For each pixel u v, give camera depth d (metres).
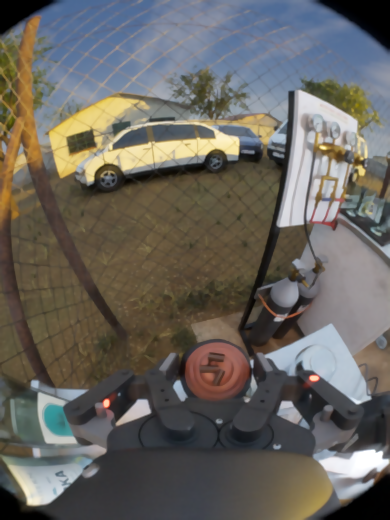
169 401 0.066
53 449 0.110
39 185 0.442
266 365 0.107
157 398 0.068
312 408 0.058
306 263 0.907
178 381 0.238
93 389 0.074
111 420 0.059
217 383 0.109
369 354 0.809
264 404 0.057
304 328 0.967
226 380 0.112
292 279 0.699
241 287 1.442
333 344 0.246
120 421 0.184
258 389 0.071
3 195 0.244
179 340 1.133
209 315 1.236
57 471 0.052
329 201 0.526
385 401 0.075
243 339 1.111
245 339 1.101
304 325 0.967
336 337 0.255
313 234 0.813
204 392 0.114
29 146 0.347
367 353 0.822
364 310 0.523
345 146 0.402
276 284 0.785
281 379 0.083
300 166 0.446
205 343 0.154
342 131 0.361
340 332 0.666
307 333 0.937
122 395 0.093
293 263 0.657
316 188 0.511
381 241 0.449
